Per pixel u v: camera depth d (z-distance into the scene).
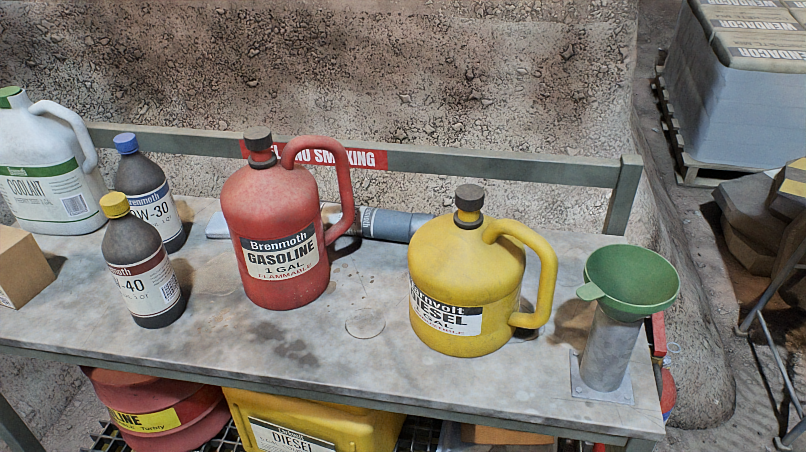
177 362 0.864
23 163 1.009
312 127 1.759
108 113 1.864
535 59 1.489
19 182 1.038
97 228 1.123
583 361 0.802
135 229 0.825
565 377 0.823
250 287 0.924
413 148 1.058
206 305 0.957
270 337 0.898
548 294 0.756
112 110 1.860
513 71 1.515
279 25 1.608
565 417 0.772
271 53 1.655
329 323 0.918
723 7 2.777
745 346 1.871
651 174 2.207
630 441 0.781
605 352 0.749
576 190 1.634
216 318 0.931
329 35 1.599
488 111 1.589
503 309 0.807
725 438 1.614
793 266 1.699
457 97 1.584
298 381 0.833
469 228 0.779
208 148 1.136
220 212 1.125
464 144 1.643
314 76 1.673
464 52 1.521
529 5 1.423
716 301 2.034
